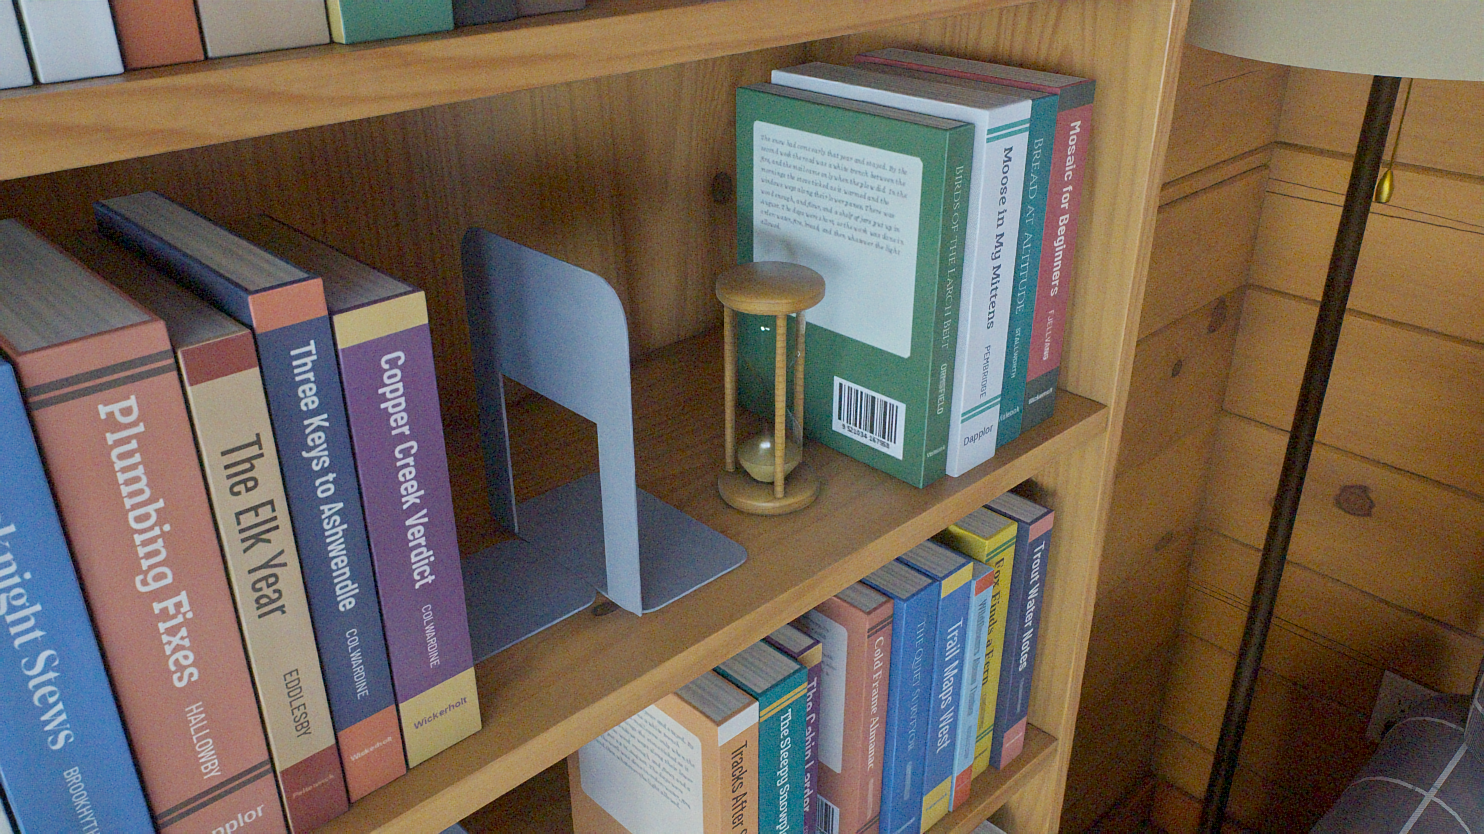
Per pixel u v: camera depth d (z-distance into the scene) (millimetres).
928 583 702
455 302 710
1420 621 1548
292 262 386
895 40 787
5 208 530
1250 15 943
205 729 395
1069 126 645
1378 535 1551
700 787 623
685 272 834
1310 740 1721
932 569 715
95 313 347
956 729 783
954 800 812
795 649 647
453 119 669
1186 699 1856
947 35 756
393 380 405
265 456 378
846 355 671
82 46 300
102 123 299
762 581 584
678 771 635
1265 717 1763
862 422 679
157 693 379
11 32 289
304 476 392
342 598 419
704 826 633
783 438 620
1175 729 1890
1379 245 1437
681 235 820
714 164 820
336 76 337
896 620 694
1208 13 986
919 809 788
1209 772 1868
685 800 639
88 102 296
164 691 380
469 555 605
